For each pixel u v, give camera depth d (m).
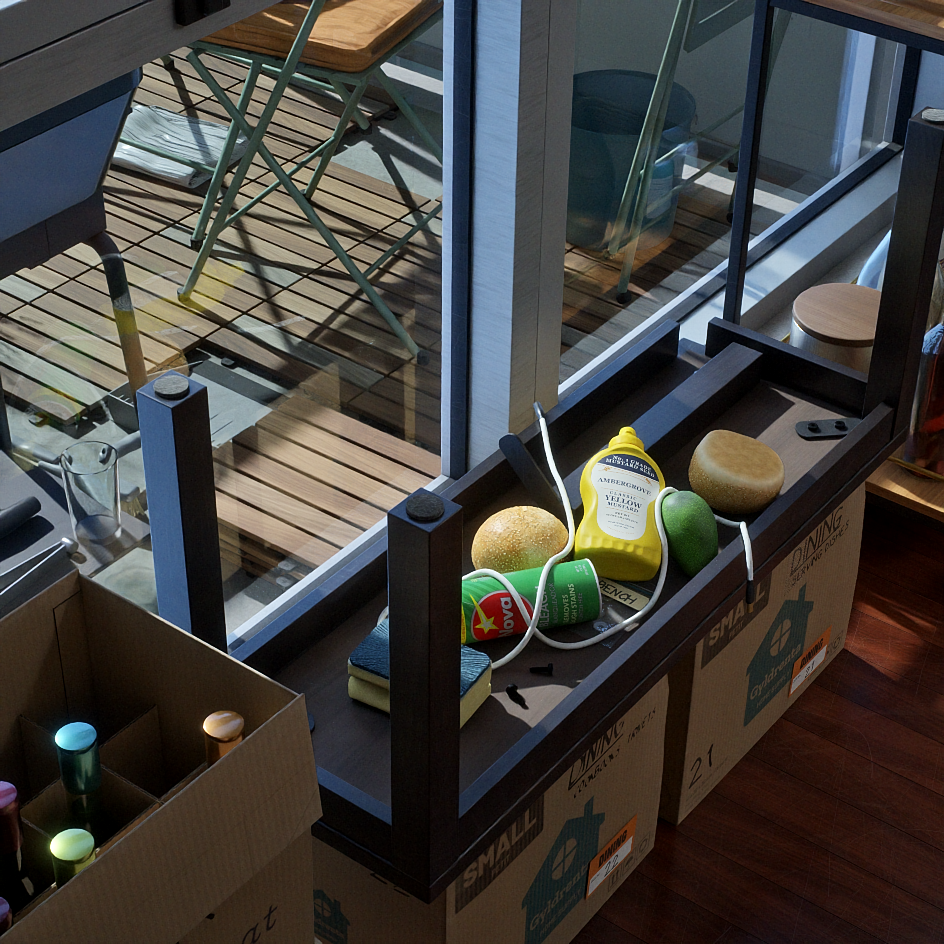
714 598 2.158
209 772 1.527
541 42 2.255
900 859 2.342
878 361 2.388
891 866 2.333
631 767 2.188
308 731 1.615
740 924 2.259
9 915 1.446
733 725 2.400
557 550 2.170
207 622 1.898
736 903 2.284
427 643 1.666
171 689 1.716
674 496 2.205
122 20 1.709
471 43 2.259
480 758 1.979
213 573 1.875
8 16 1.602
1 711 1.708
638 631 2.062
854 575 2.561
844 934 2.249
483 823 1.892
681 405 2.408
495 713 2.032
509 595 2.085
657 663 2.095
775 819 2.392
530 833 2.020
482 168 2.347
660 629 2.067
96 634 1.752
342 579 2.124
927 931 2.255
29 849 1.643
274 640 2.051
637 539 2.174
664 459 2.381
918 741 2.504
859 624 2.685
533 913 2.106
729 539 2.270
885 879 2.317
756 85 2.509
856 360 2.708
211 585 1.880
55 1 1.636
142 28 1.733
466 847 1.881
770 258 3.127
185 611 1.874
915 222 2.264
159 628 1.682
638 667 2.057
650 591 2.192
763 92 2.523
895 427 2.423
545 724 1.948
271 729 1.575
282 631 2.057
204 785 1.526
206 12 1.763
